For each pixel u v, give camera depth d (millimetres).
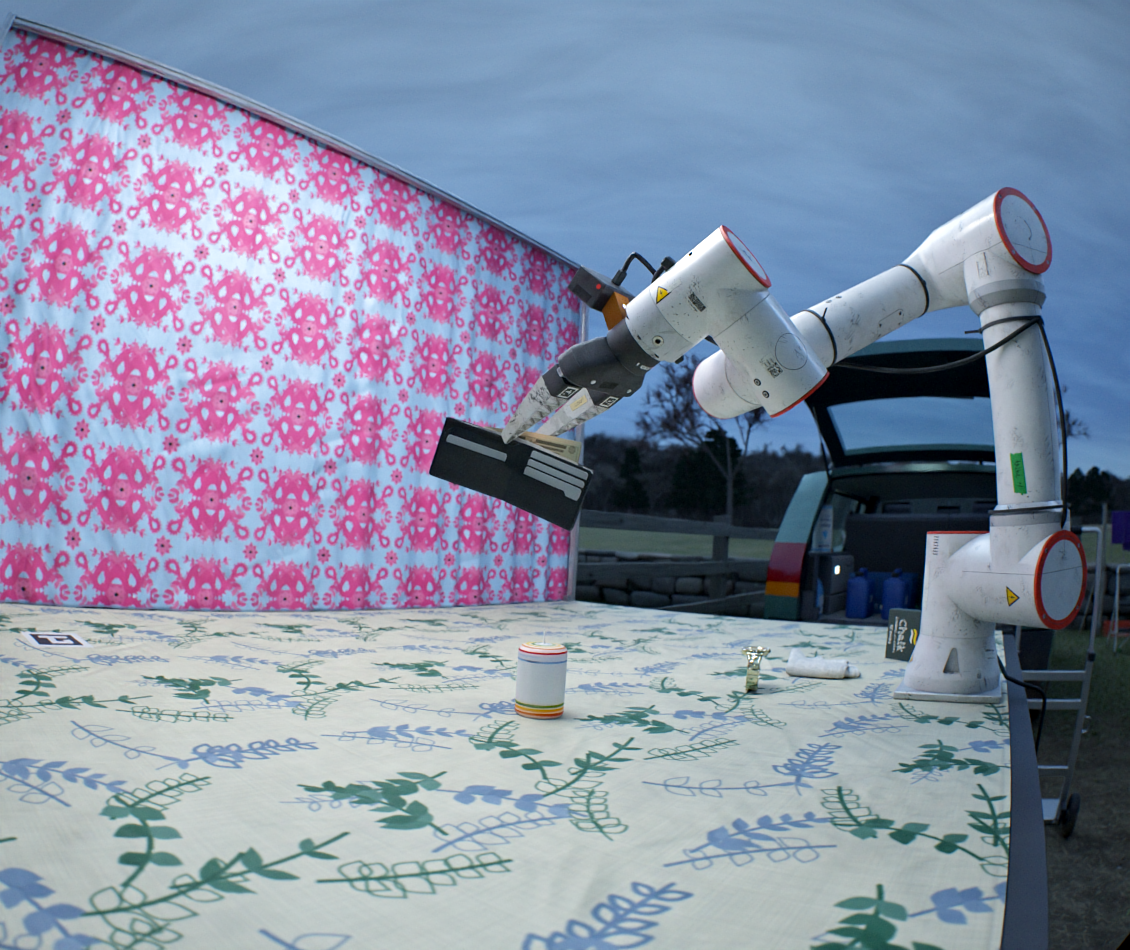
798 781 501
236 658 858
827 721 689
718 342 680
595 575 4548
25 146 904
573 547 2128
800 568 3358
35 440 967
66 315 1014
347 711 678
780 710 753
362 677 849
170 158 1153
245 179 1299
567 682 915
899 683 861
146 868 279
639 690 877
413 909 296
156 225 1144
